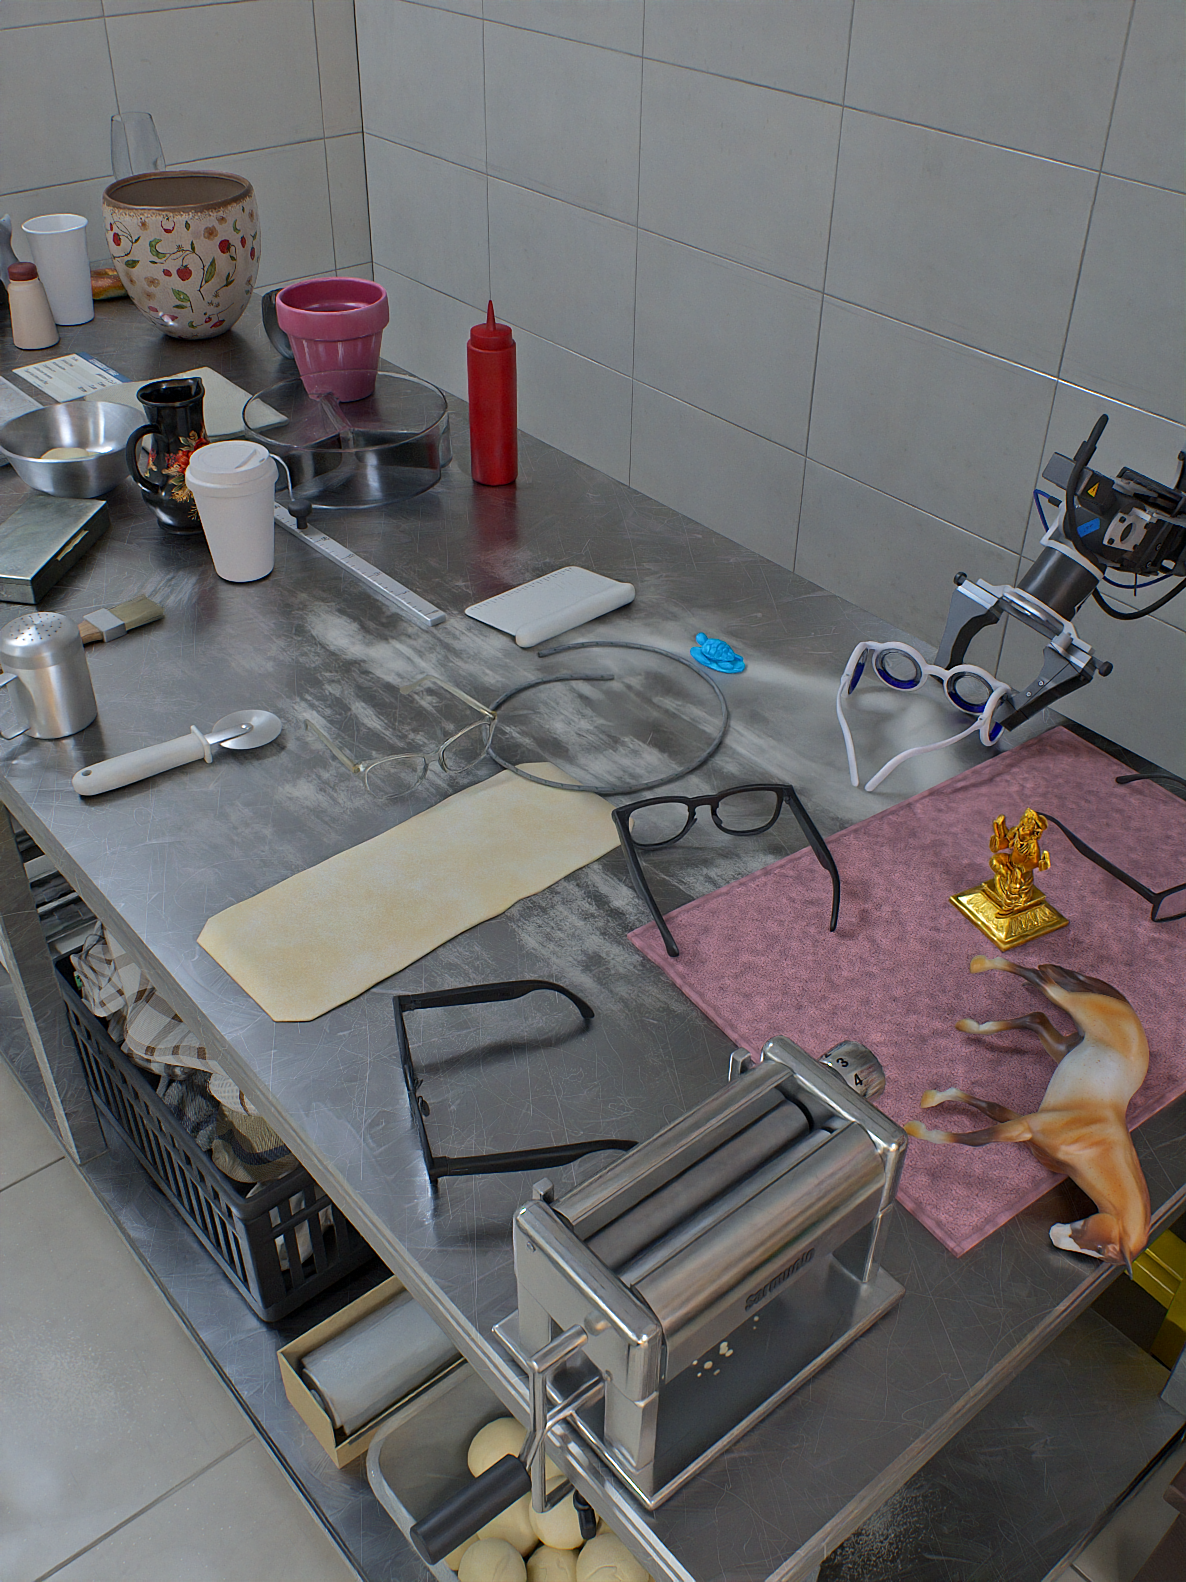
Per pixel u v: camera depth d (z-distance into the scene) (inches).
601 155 101.52
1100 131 72.63
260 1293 59.99
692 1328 27.19
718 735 50.21
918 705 52.25
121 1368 67.76
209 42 110.81
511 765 48.40
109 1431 65.24
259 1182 65.23
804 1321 31.75
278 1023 39.31
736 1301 27.91
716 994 40.25
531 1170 35.56
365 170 125.16
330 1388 56.66
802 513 100.02
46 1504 62.45
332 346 70.98
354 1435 56.55
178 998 40.75
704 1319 27.35
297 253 124.48
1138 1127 36.93
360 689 52.45
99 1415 65.85
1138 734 85.37
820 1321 31.76
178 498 60.19
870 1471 29.57
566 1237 27.72
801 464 98.25
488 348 62.13
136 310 84.10
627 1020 39.65
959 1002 40.14
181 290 76.41
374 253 128.86
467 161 113.46
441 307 124.05
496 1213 34.53
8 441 64.13
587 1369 30.74
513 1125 36.67
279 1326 61.96
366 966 40.96
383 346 133.75
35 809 46.55
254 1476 63.75
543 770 48.53
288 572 59.28
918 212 83.06
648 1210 29.17
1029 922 42.24
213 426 70.18
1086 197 74.66
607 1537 50.76
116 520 62.75
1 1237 73.37
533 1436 28.14
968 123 78.27
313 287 73.78
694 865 44.94
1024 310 80.20
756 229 93.12
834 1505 28.99
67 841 45.29
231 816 46.45
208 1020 39.38
